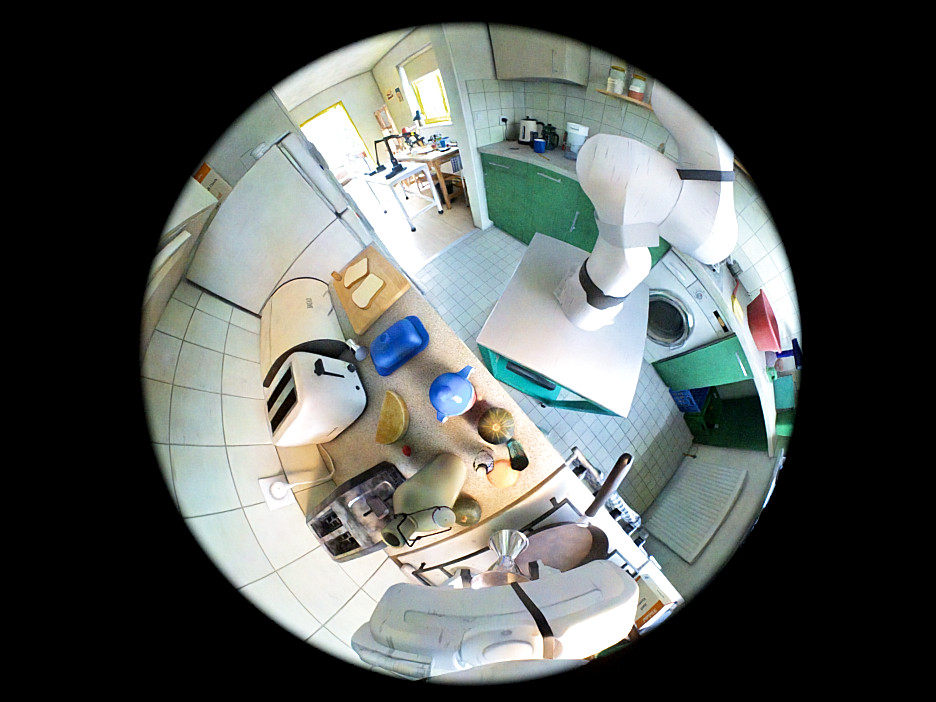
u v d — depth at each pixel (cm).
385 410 37.4
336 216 44.5
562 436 108.6
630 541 19.9
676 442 82.1
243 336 31.3
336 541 19.4
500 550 13.3
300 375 25.3
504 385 124.7
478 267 153.9
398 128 144.0
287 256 38.5
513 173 86.5
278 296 39.1
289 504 19.5
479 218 152.4
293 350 32.4
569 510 28.0
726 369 35.4
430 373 40.9
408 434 38.1
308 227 37.6
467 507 28.1
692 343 57.9
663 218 9.4
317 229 40.8
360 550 16.1
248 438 20.2
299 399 23.9
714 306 35.0
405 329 38.7
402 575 24.9
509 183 97.3
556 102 37.3
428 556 28.8
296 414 23.3
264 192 16.8
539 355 39.9
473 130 66.3
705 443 59.0
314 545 16.5
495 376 107.0
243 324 32.5
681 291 51.8
